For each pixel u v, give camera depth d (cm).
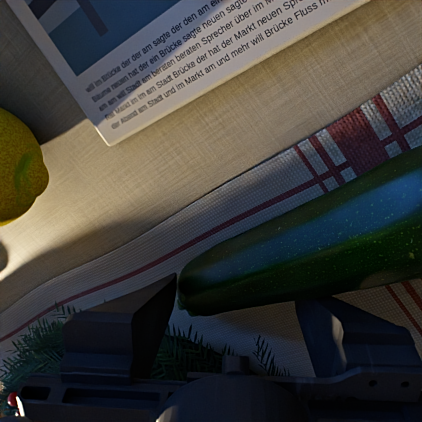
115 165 27.0
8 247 34.6
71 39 22.6
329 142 21.7
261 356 29.2
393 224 17.5
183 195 26.5
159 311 22.6
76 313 18.8
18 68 25.6
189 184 25.9
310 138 21.9
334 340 19.3
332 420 17.4
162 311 23.2
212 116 23.2
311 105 21.3
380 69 19.4
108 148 26.5
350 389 17.5
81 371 18.6
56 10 22.0
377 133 20.7
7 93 26.8
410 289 24.6
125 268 31.1
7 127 24.1
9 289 37.6
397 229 17.5
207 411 14.9
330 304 20.9
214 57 20.7
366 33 18.9
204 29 20.2
